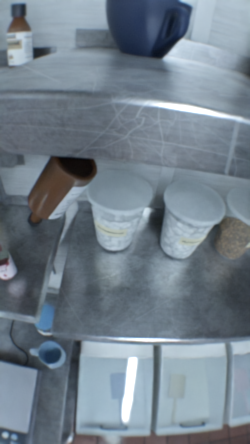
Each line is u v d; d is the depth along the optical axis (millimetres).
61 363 699
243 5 229
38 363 709
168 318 375
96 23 269
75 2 244
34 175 479
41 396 624
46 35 279
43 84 91
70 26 271
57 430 546
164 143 101
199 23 258
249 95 137
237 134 95
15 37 231
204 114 90
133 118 93
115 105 89
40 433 527
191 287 424
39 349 677
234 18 246
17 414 512
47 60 157
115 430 644
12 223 490
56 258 710
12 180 489
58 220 514
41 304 385
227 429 1127
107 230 408
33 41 284
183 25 156
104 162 453
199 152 103
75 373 1207
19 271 407
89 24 270
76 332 341
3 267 355
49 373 689
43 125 95
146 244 491
